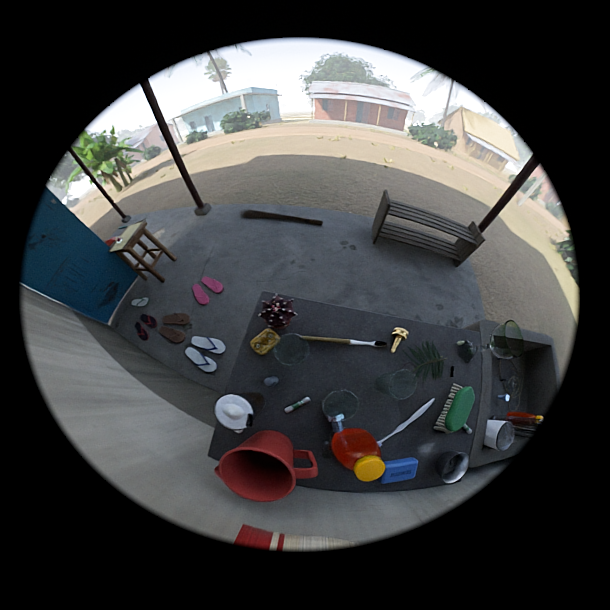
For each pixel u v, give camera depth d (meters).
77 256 0.615
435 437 0.222
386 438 0.241
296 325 0.380
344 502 0.150
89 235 0.656
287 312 0.310
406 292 1.083
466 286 1.081
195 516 0.069
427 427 0.240
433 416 0.251
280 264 1.231
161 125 0.635
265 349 0.337
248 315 1.054
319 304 0.402
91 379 0.242
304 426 0.274
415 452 0.213
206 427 0.373
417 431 0.240
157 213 1.868
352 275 1.163
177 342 0.958
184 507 0.076
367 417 0.274
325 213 1.509
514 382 0.326
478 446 0.175
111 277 0.970
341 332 0.368
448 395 0.269
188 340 0.980
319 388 0.313
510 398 0.295
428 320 0.975
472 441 0.190
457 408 0.217
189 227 1.555
